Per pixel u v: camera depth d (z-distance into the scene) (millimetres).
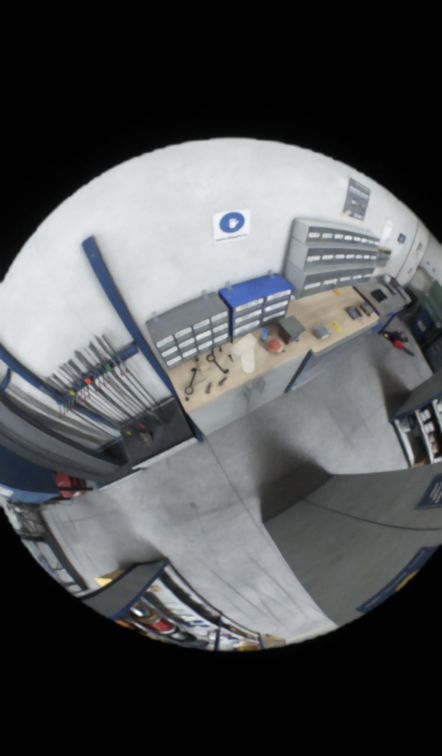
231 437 1844
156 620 432
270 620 985
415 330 2332
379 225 703
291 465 1755
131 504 1596
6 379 362
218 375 1080
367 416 1901
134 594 587
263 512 1608
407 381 2059
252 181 391
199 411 1116
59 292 436
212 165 264
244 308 947
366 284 1409
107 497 1597
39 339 509
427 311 1775
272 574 1347
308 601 1108
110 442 1800
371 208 518
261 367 1097
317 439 1832
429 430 1227
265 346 1142
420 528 253
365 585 217
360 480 1115
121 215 342
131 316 802
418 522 295
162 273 694
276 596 1205
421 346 2314
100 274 485
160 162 163
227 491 1679
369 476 1058
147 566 1220
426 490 403
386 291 1417
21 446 616
